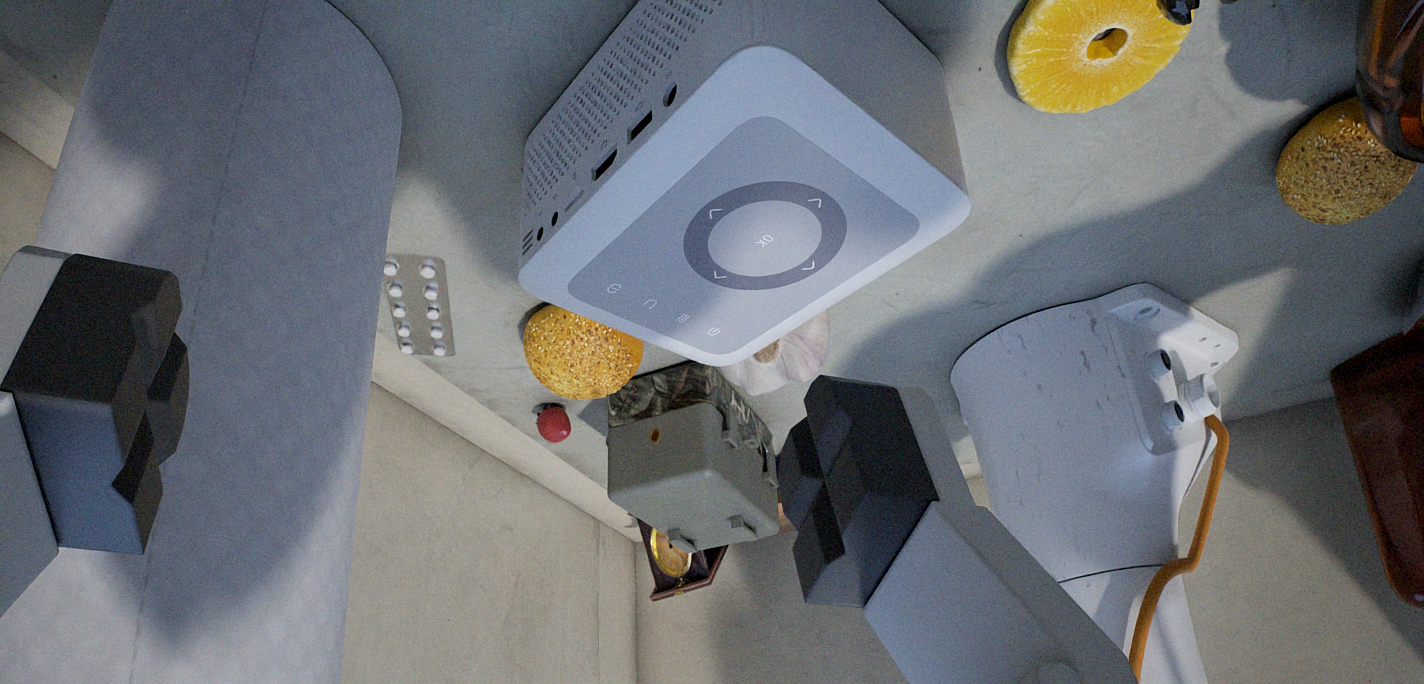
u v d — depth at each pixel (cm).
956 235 43.7
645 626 87.1
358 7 29.0
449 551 59.1
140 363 6.7
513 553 67.1
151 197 22.8
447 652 56.9
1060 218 42.9
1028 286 48.6
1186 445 50.1
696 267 32.3
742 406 58.2
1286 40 32.4
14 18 27.3
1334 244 46.4
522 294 46.0
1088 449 48.3
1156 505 47.7
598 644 78.8
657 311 35.0
